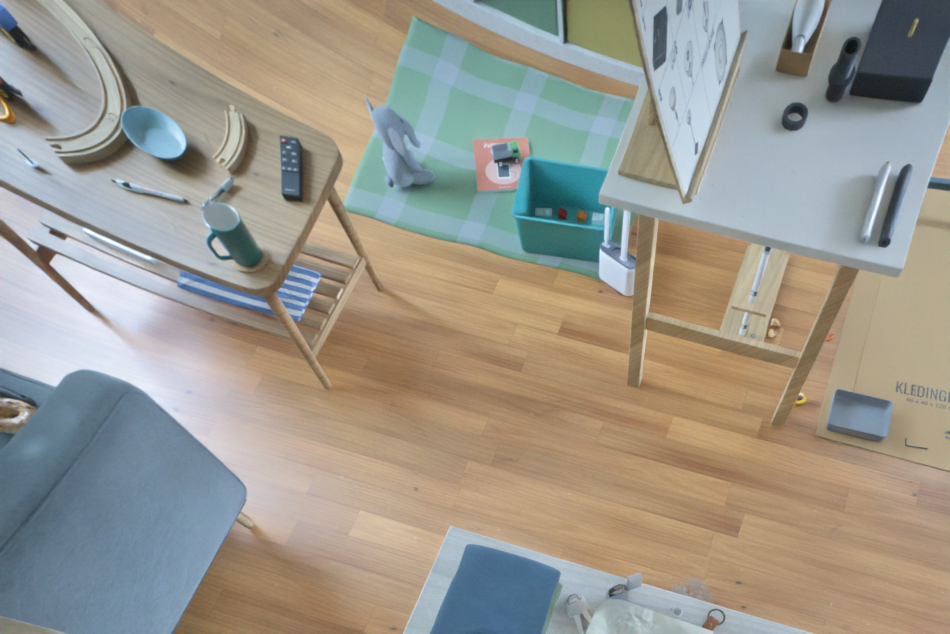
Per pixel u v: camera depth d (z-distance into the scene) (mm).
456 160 2459
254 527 2001
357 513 2022
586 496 2057
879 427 2143
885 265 1384
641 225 1599
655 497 2061
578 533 2018
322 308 2056
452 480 2064
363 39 2582
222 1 2564
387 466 2074
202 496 1694
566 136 2506
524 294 2289
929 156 1462
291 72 2525
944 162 2483
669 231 2387
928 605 1966
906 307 2297
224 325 2221
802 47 1504
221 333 2211
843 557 2009
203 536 1738
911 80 1472
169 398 2131
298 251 1773
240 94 1875
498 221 2381
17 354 2150
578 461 2094
